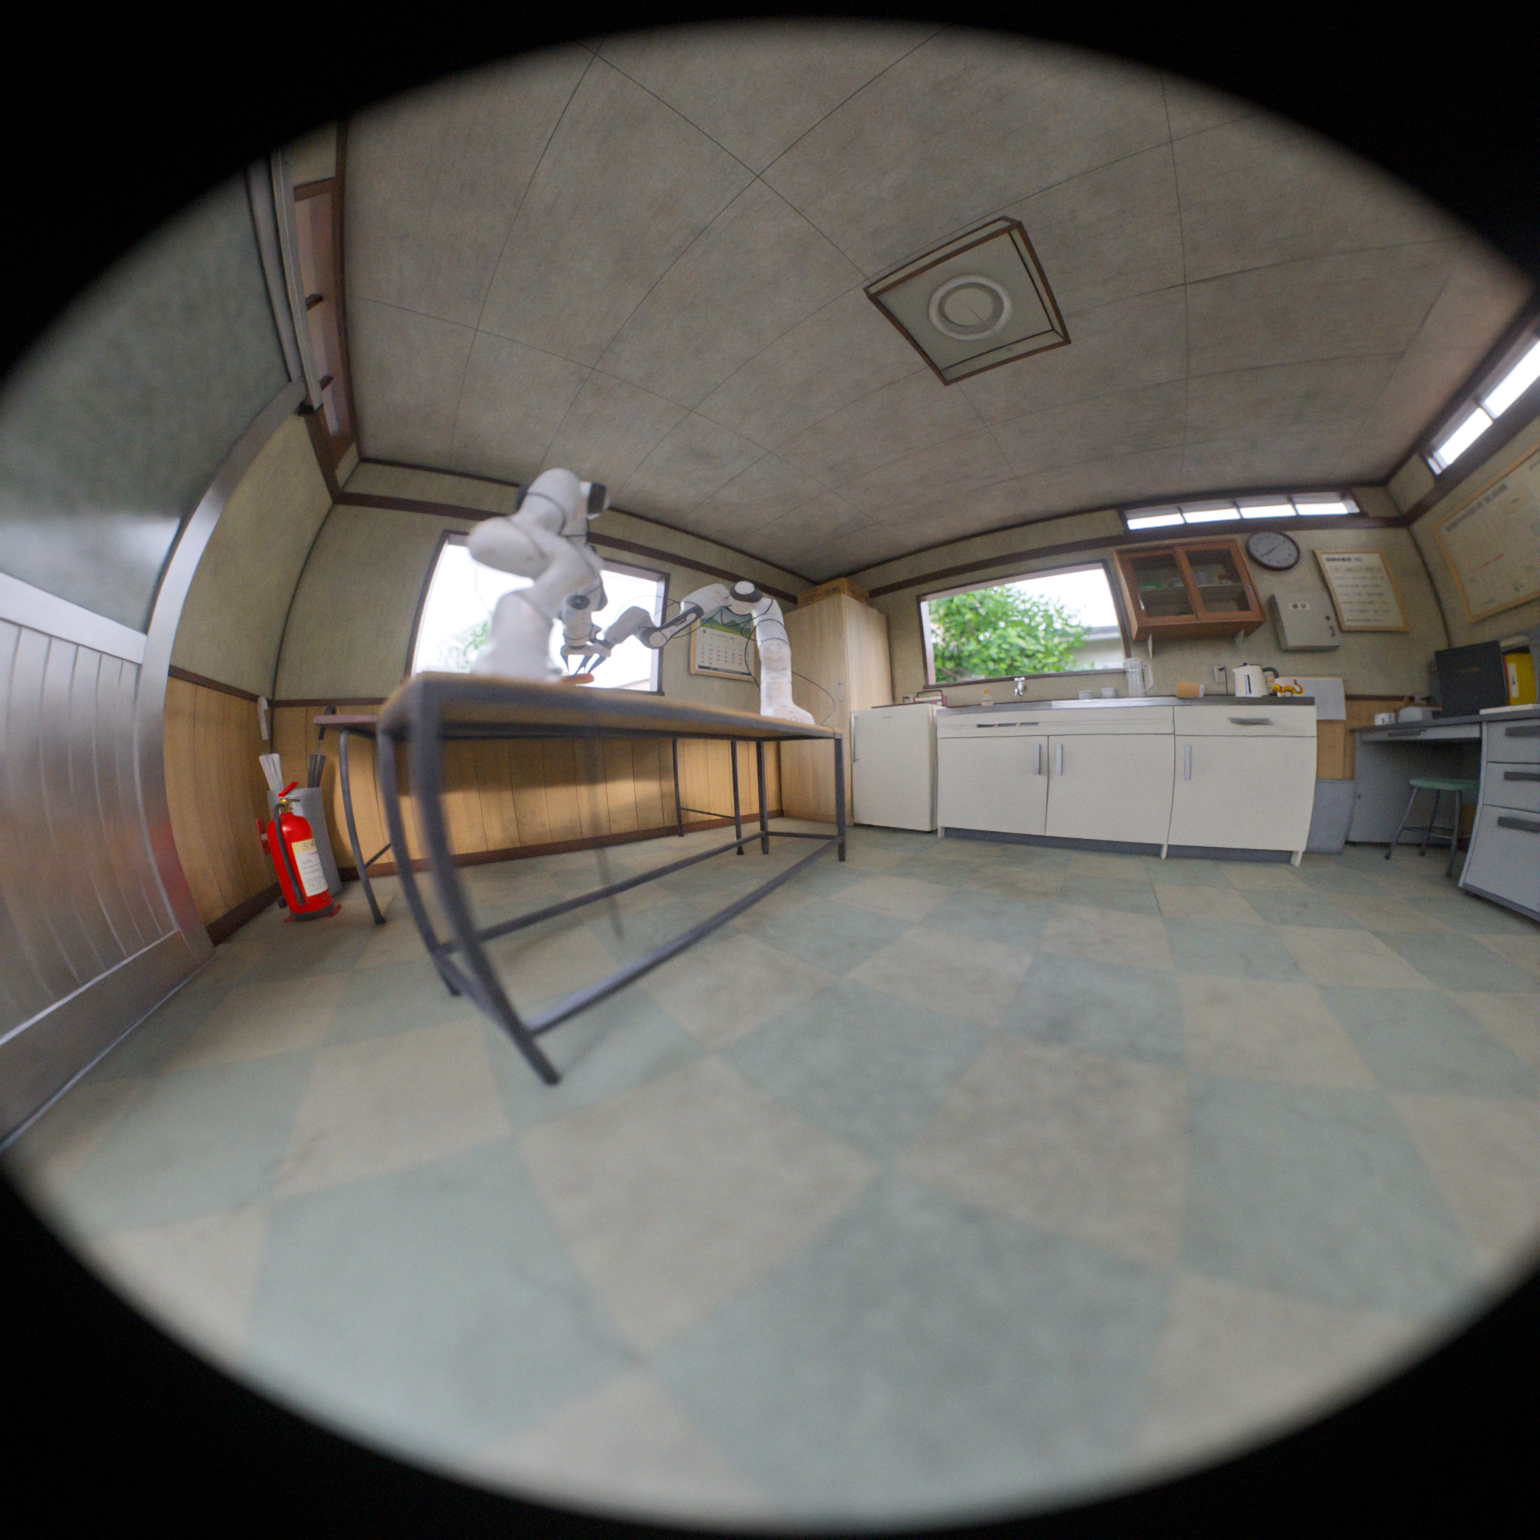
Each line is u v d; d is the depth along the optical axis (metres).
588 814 1.603
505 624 0.397
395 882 0.846
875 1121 0.260
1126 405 0.527
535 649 0.398
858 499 1.579
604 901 0.966
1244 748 0.831
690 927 0.833
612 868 1.304
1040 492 1.300
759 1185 0.164
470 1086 0.217
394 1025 0.265
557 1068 0.302
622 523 1.520
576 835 1.555
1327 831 0.691
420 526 0.782
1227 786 0.886
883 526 1.869
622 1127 0.224
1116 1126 0.172
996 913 0.852
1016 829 1.491
